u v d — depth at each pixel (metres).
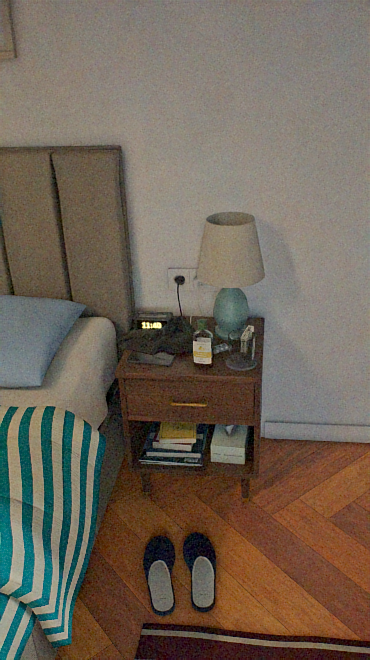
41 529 1.270
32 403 1.669
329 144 1.889
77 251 2.072
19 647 1.156
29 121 1.975
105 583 1.835
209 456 2.101
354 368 2.241
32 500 1.301
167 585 1.801
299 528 2.001
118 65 1.860
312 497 2.126
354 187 1.939
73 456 1.460
